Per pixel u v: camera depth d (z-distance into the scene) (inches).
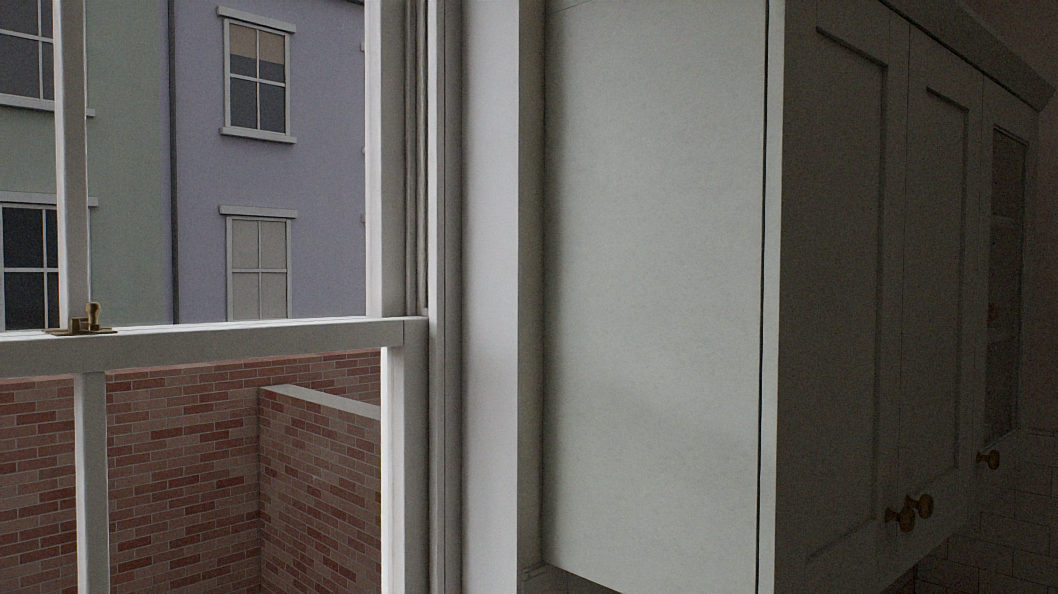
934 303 42.85
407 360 38.25
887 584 38.46
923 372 41.88
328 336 34.97
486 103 37.64
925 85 39.56
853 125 33.75
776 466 28.85
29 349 26.52
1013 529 72.86
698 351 31.18
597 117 34.84
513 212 36.40
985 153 48.25
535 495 37.94
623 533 34.37
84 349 27.76
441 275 38.55
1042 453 70.96
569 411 36.64
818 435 32.20
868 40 33.88
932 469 43.62
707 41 30.47
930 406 42.97
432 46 38.10
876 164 35.87
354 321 36.07
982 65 46.21
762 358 29.34
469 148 38.70
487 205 37.79
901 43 36.84
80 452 28.25
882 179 36.09
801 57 29.16
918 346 40.18
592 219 35.23
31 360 26.58
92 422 28.17
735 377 29.95
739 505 29.97
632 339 33.69
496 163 37.21
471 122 38.53
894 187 36.82
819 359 32.01
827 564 32.60
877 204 36.13
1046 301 70.67
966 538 75.88
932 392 43.14
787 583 29.85
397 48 39.61
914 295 39.45
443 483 39.11
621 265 34.03
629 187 33.58
